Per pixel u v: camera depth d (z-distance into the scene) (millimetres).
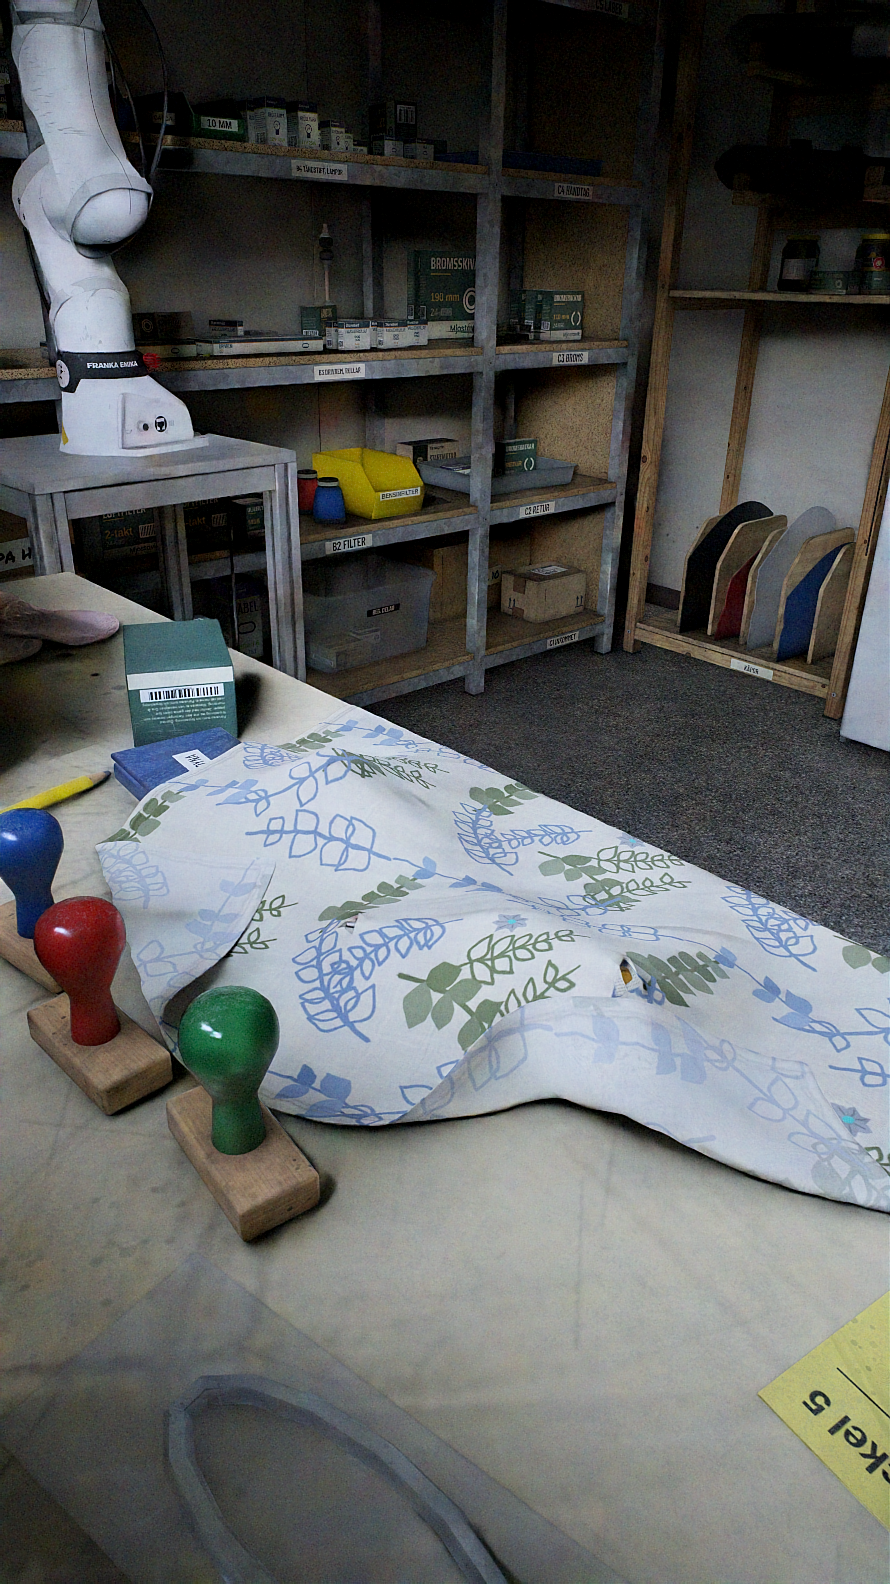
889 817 2210
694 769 2409
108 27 2094
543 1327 304
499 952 414
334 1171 355
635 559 3010
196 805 547
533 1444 274
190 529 2145
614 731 2600
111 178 1366
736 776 2379
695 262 3114
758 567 2828
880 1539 255
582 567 3092
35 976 438
